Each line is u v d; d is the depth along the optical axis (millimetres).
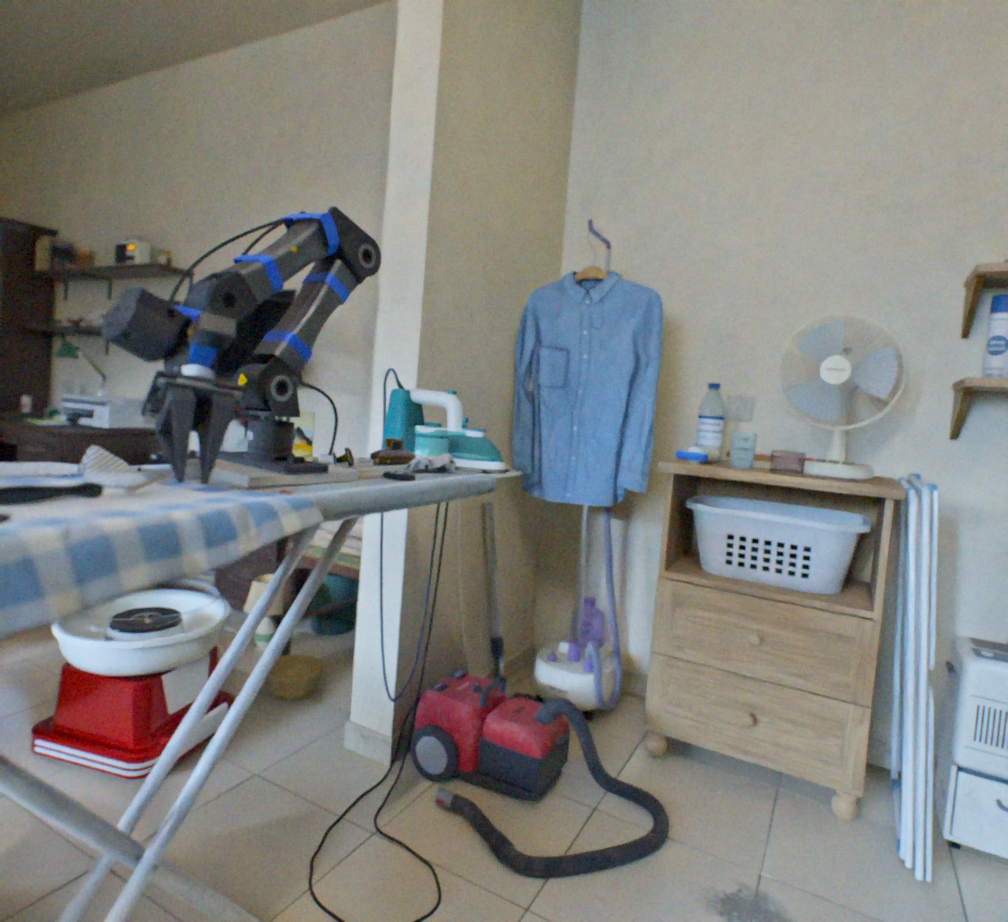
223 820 1518
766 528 1830
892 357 1757
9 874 1308
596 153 2446
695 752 1994
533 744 1633
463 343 1945
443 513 1933
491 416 2137
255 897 1297
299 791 1650
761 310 2165
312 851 1439
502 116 2025
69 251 4082
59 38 3466
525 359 2154
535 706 1788
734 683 1812
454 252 1859
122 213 3918
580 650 2217
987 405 1869
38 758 1706
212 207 3516
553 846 1517
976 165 1880
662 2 2322
